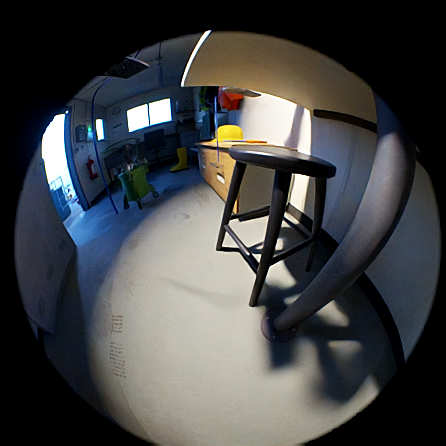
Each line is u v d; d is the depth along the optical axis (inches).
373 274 13.87
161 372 10.23
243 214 20.60
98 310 14.86
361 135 8.03
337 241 21.81
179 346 13.37
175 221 32.82
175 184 54.55
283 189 9.22
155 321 15.59
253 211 21.14
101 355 9.02
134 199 37.98
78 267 21.31
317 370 9.23
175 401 7.17
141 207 38.72
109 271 21.43
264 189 27.71
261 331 14.86
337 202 19.30
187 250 25.54
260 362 11.80
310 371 9.45
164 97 61.63
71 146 20.17
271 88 8.80
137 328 14.35
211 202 39.18
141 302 17.53
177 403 6.97
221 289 19.67
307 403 5.50
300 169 7.52
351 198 16.02
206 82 7.76
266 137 30.11
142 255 24.75
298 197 29.21
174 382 9.46
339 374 7.27
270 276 20.95
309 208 27.05
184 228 30.53
